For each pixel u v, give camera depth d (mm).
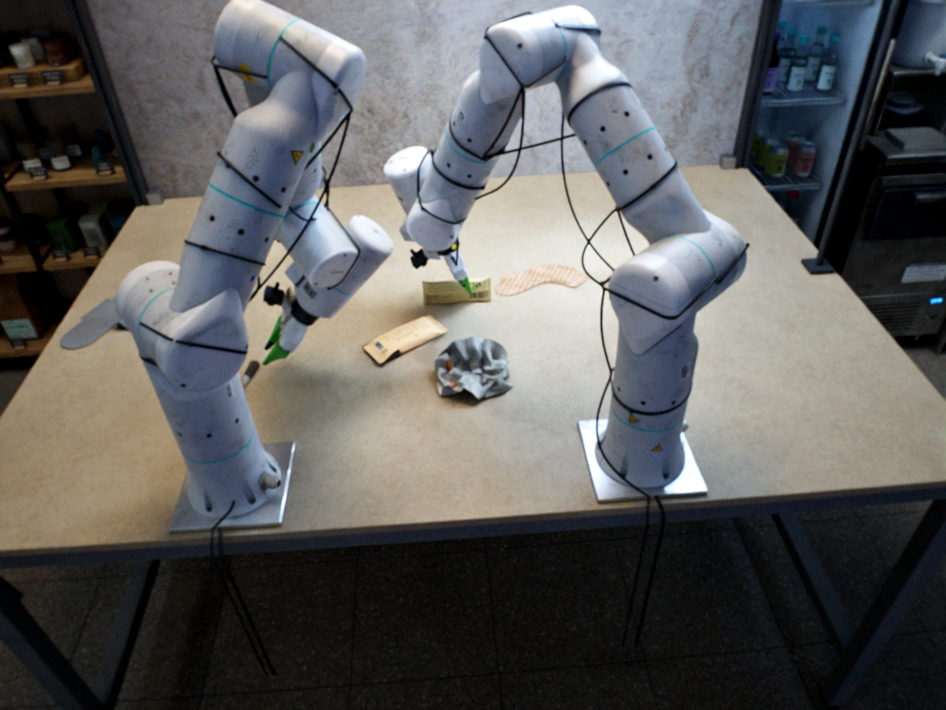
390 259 1833
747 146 2131
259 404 1418
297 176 922
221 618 2049
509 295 1681
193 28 1862
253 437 1166
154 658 1957
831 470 1229
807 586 1846
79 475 1285
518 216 1987
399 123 2062
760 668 1873
